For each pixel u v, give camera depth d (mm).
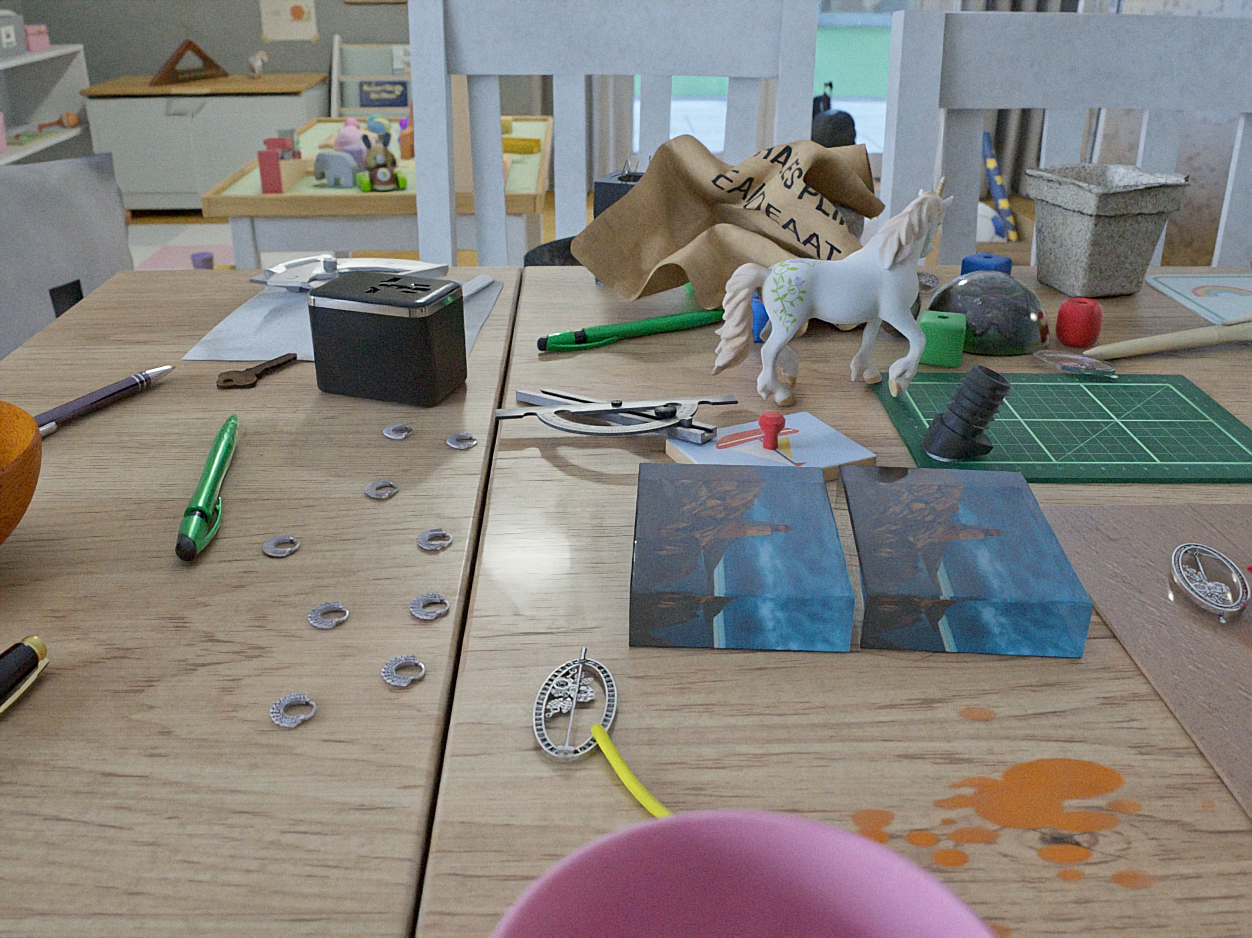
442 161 1136
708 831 172
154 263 3558
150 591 414
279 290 758
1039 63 917
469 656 378
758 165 725
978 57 907
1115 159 2887
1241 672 366
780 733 343
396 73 4299
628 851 169
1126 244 735
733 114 1130
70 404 554
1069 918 277
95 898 281
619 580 423
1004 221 3091
